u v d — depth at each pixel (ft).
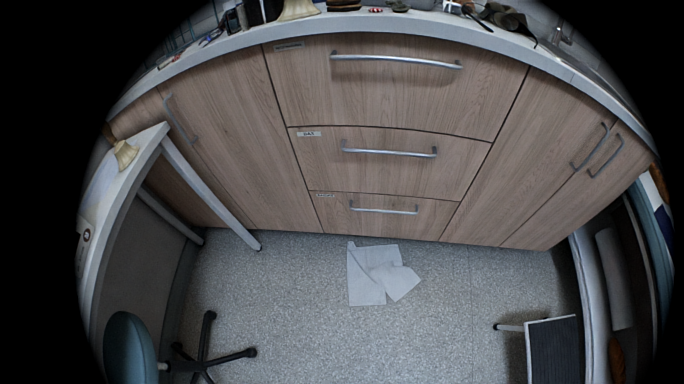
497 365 2.739
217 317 2.933
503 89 1.062
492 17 0.875
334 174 2.018
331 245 3.458
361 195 2.297
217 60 0.898
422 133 1.517
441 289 3.203
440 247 3.476
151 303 2.294
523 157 1.547
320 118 1.444
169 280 2.717
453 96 1.195
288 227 3.065
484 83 1.060
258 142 1.641
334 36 0.882
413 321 3.015
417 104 1.293
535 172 1.667
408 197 2.266
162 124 1.144
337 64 1.056
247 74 1.054
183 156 1.694
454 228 2.755
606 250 2.379
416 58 0.914
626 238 2.776
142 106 0.996
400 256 3.396
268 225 3.042
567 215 2.140
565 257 3.446
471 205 2.273
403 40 0.894
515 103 1.130
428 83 1.138
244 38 0.765
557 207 2.048
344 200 2.398
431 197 2.228
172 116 1.123
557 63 0.712
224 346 2.764
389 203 2.392
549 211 2.143
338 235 3.530
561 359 2.051
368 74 1.118
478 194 2.089
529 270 3.335
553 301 3.108
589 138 1.148
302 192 2.298
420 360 2.799
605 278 2.403
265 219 2.884
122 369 0.994
